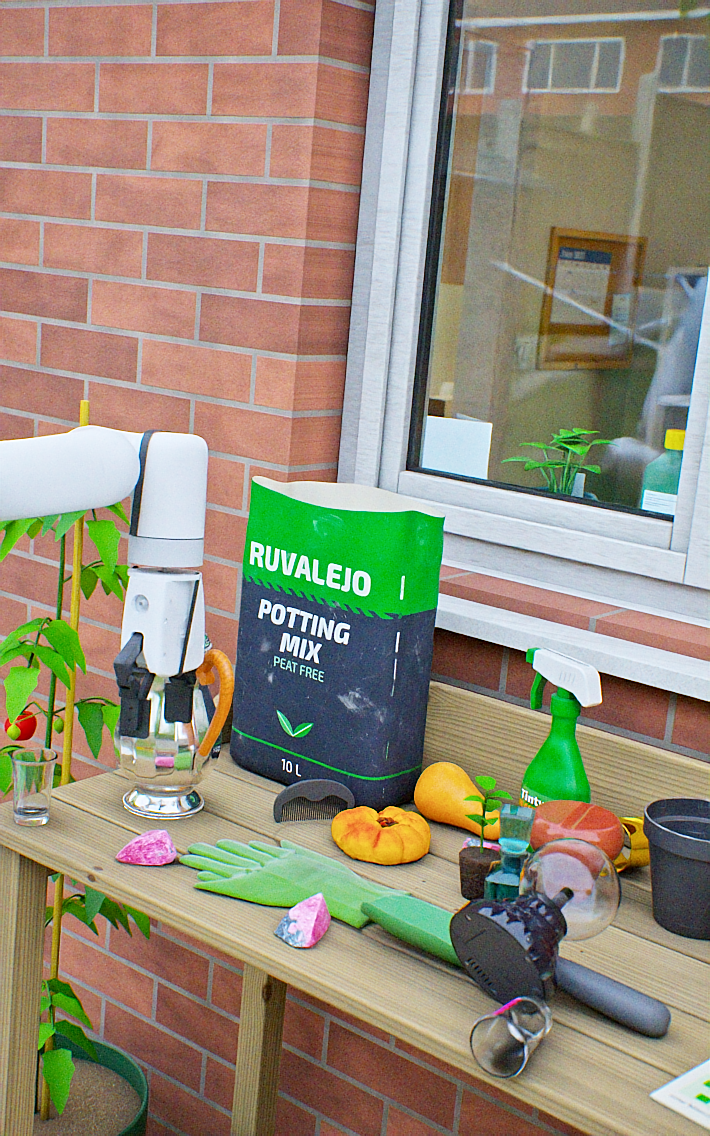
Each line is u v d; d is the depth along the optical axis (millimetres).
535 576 1908
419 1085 1994
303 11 1908
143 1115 2113
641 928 1492
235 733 1840
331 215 1980
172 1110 2316
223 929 1411
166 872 1526
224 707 1580
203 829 1643
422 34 1923
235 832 1641
